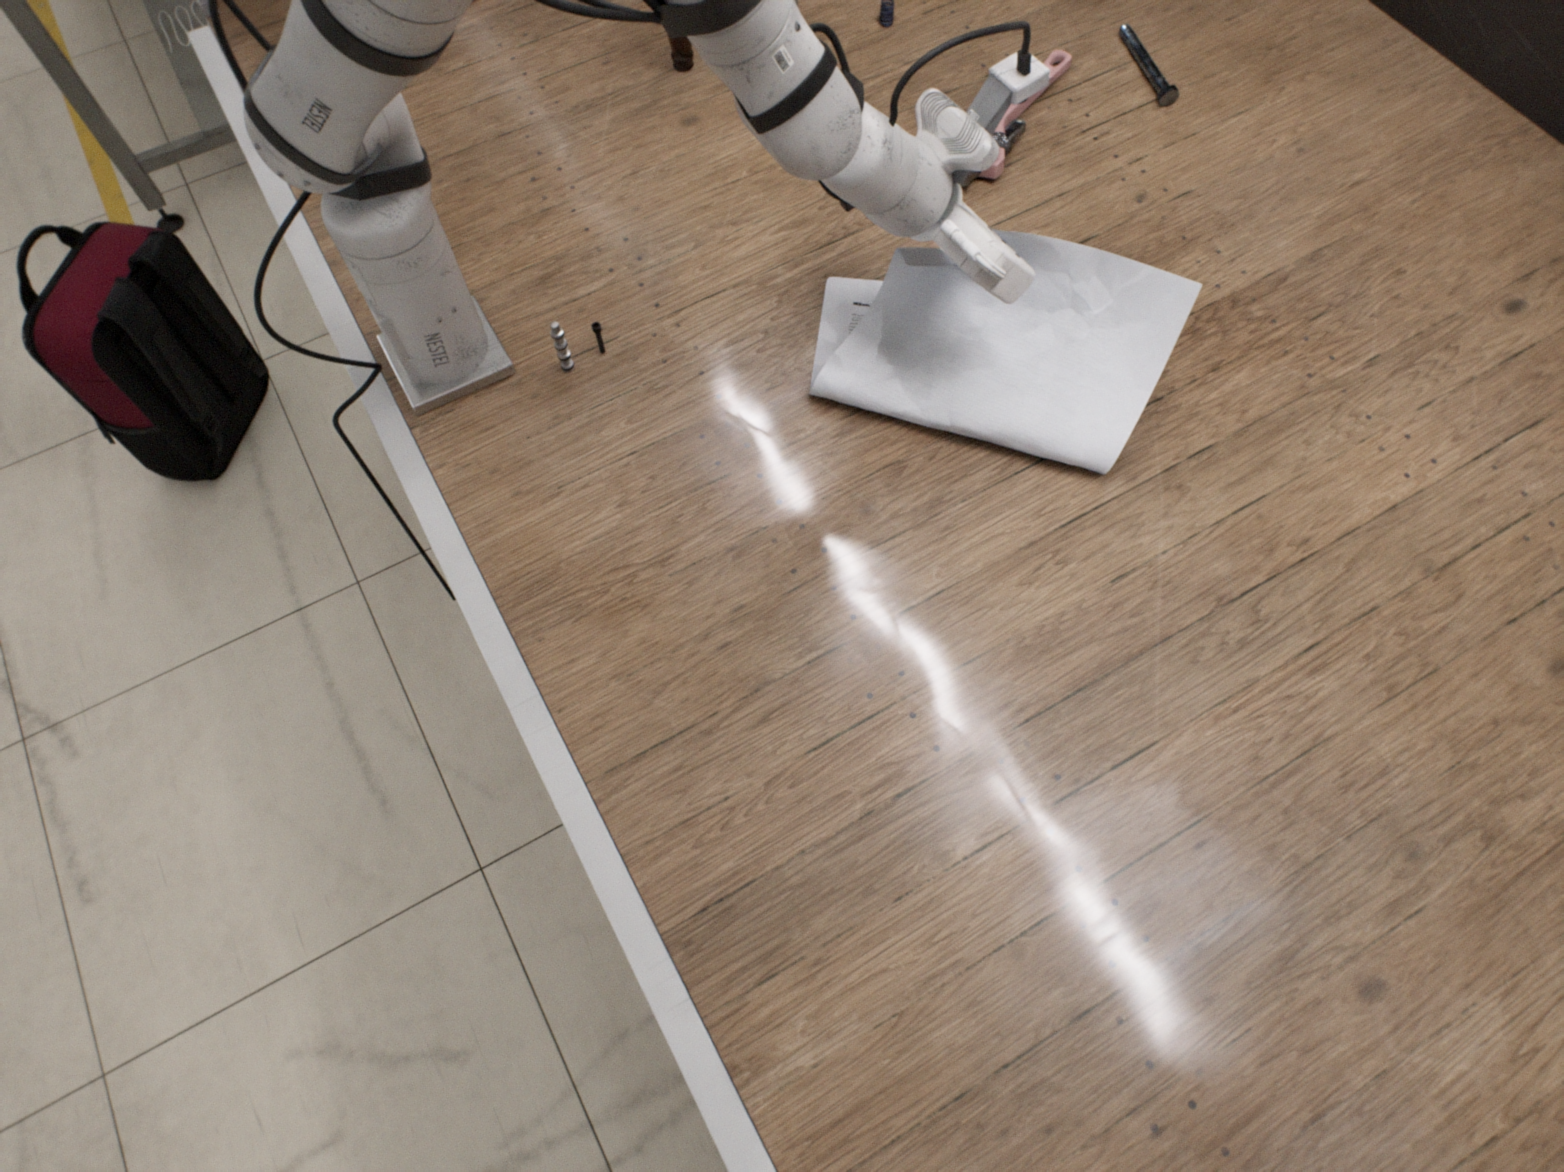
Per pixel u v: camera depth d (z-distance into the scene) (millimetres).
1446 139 1204
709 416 1041
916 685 904
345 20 633
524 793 1710
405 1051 1534
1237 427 1023
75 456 2038
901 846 840
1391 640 916
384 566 1912
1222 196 1168
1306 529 969
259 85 741
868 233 1152
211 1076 1523
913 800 858
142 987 1582
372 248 882
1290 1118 746
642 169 1205
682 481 1006
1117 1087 757
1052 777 864
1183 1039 771
